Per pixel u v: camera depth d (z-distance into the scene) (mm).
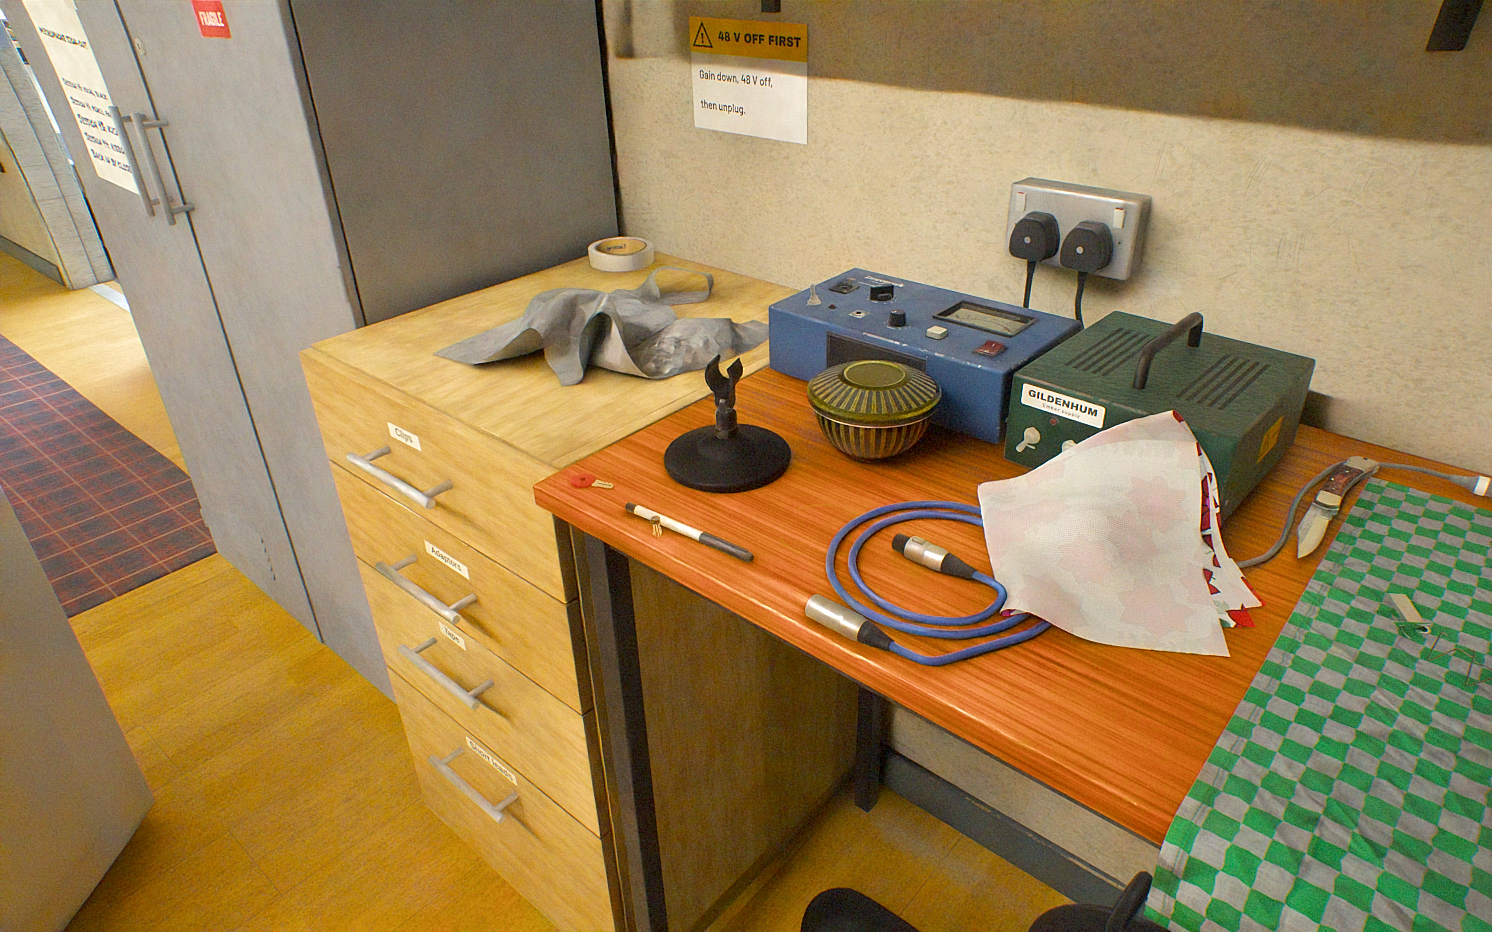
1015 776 1501
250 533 1993
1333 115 885
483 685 1205
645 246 1483
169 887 1559
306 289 1340
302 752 1805
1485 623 712
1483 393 894
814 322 1046
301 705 1913
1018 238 1062
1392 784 584
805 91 1254
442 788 1524
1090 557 750
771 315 1085
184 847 1624
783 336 1085
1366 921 507
